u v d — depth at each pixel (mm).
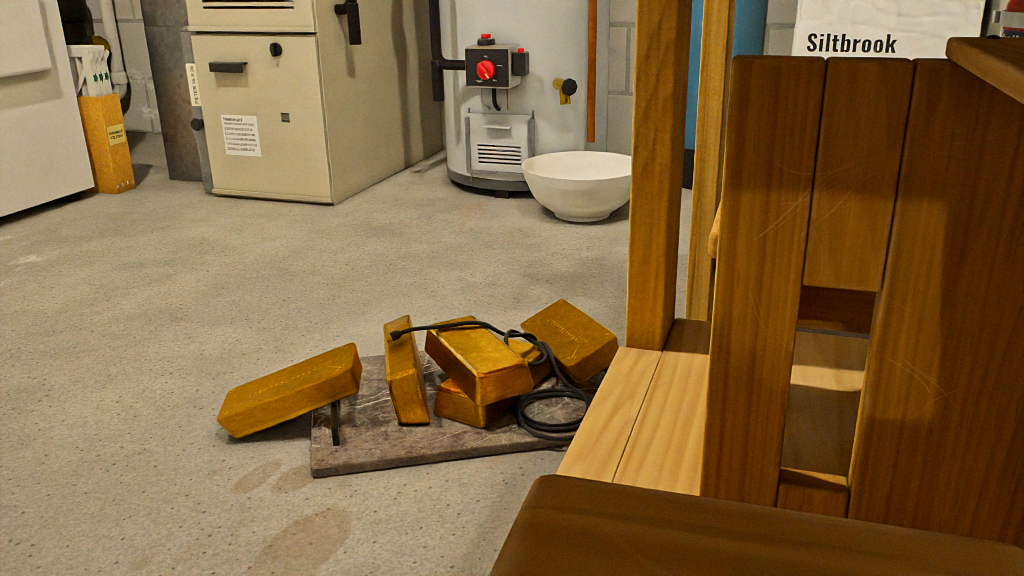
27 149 2075
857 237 374
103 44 2989
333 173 2156
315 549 900
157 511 967
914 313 379
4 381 1277
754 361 409
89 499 990
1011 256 359
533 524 65
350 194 2250
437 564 875
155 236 1954
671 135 756
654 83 744
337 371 1086
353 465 1028
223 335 1425
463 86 2163
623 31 2498
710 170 1264
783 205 379
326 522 943
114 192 2322
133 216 2113
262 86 2109
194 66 2170
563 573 60
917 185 359
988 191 352
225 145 2208
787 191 376
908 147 355
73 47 2199
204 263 1771
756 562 61
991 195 352
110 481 1024
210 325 1465
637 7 726
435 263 1748
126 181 2349
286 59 2060
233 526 939
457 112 2211
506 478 1019
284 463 1056
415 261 1762
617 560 61
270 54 2069
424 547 901
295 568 872
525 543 63
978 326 373
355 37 2088
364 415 1134
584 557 61
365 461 1031
